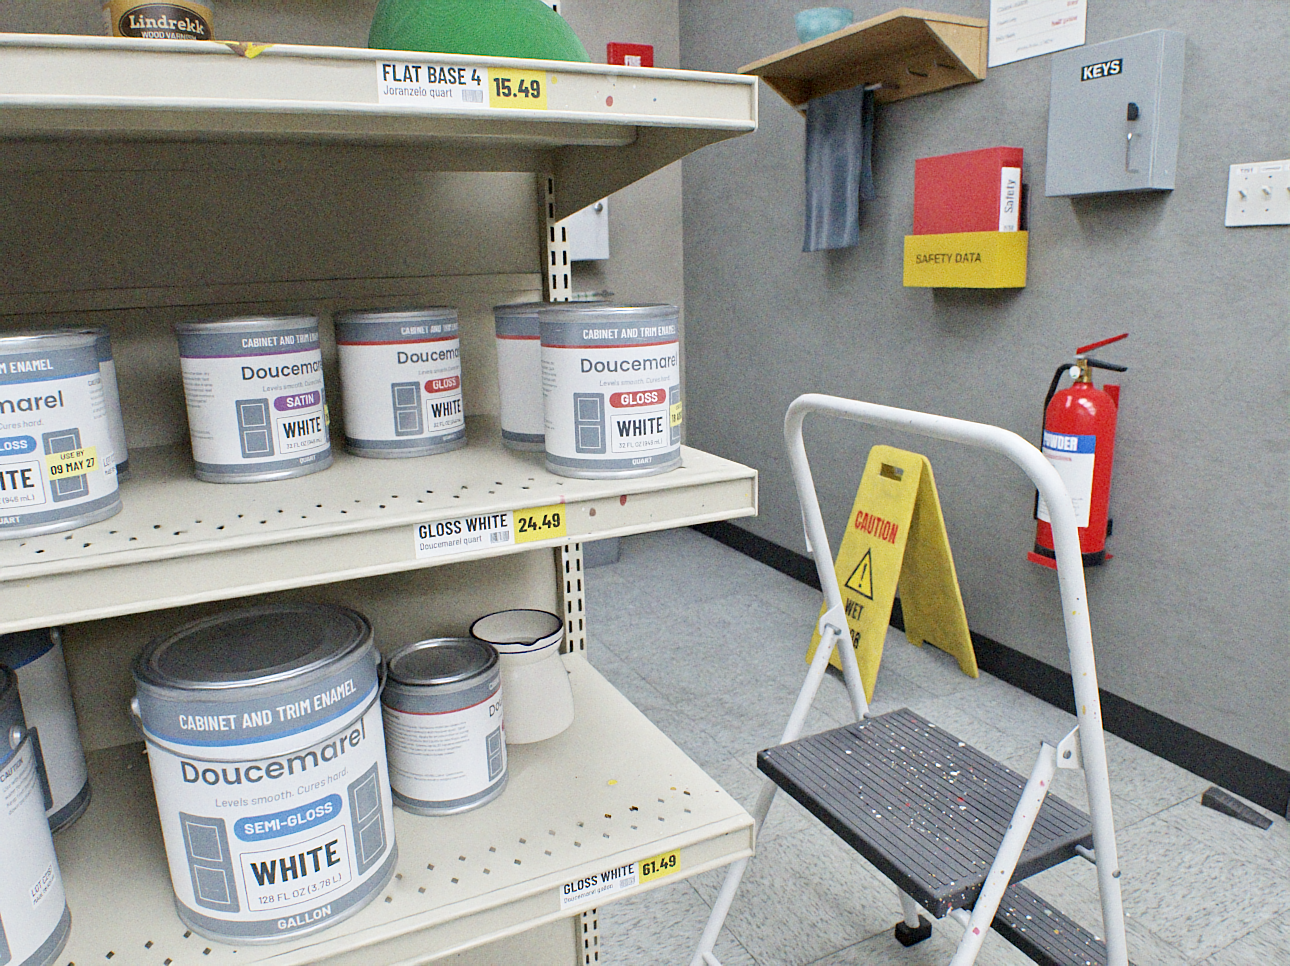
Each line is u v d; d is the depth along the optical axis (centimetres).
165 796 61.8
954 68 226.8
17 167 77.4
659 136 76.2
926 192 231.9
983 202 215.6
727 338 346.2
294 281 91.5
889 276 261.7
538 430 77.9
